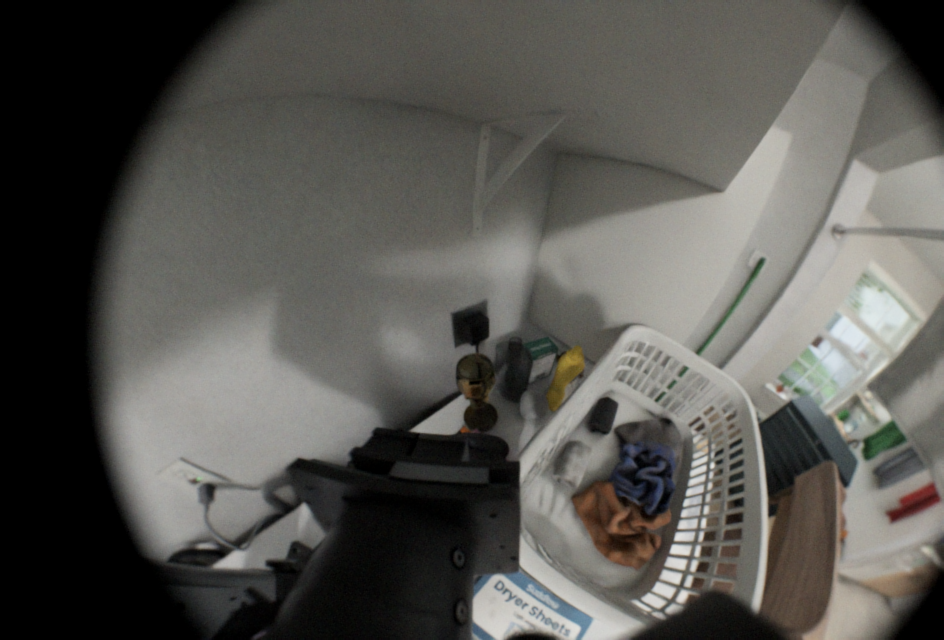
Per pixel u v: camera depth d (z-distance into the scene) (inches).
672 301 15.96
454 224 12.77
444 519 2.10
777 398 54.41
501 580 6.70
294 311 6.63
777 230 18.99
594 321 22.18
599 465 15.23
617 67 2.93
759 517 5.41
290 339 6.84
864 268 20.82
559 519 11.45
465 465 2.73
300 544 4.41
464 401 17.92
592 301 21.25
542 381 21.81
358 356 11.33
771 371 54.43
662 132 6.01
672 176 11.45
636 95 4.03
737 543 5.35
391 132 6.16
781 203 16.83
